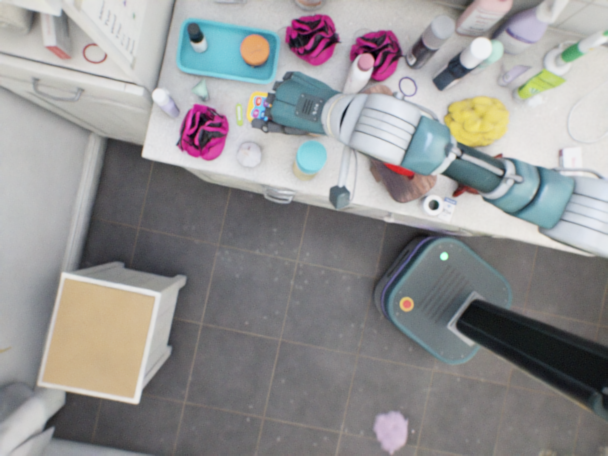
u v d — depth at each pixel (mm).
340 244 1751
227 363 1730
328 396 1751
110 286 1266
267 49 848
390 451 1763
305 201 1619
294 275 1744
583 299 1803
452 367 1776
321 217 1747
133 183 1709
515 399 1790
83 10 550
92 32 593
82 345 1256
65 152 1431
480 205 910
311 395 1748
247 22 884
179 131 853
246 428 1735
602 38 784
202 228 1724
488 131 884
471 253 1532
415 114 488
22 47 790
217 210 1726
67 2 514
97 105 1020
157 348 1479
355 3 895
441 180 905
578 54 839
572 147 919
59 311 1253
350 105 532
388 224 1761
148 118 1084
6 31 788
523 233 915
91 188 1649
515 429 1790
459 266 1529
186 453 1723
